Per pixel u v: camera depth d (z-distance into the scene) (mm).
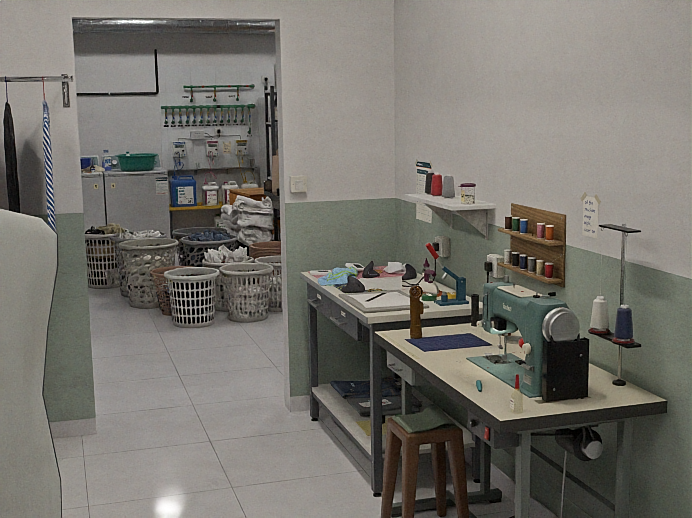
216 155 11694
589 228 3360
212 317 7492
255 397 5547
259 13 4910
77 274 4842
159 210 10741
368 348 5358
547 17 3553
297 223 5133
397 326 4041
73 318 4869
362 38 5085
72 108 4718
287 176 5079
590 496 3204
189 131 11643
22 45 4609
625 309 2996
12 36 4591
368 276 4805
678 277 2893
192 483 4314
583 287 3424
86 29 10739
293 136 5057
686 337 2874
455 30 4358
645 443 3114
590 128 3316
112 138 11404
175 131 11595
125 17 4726
